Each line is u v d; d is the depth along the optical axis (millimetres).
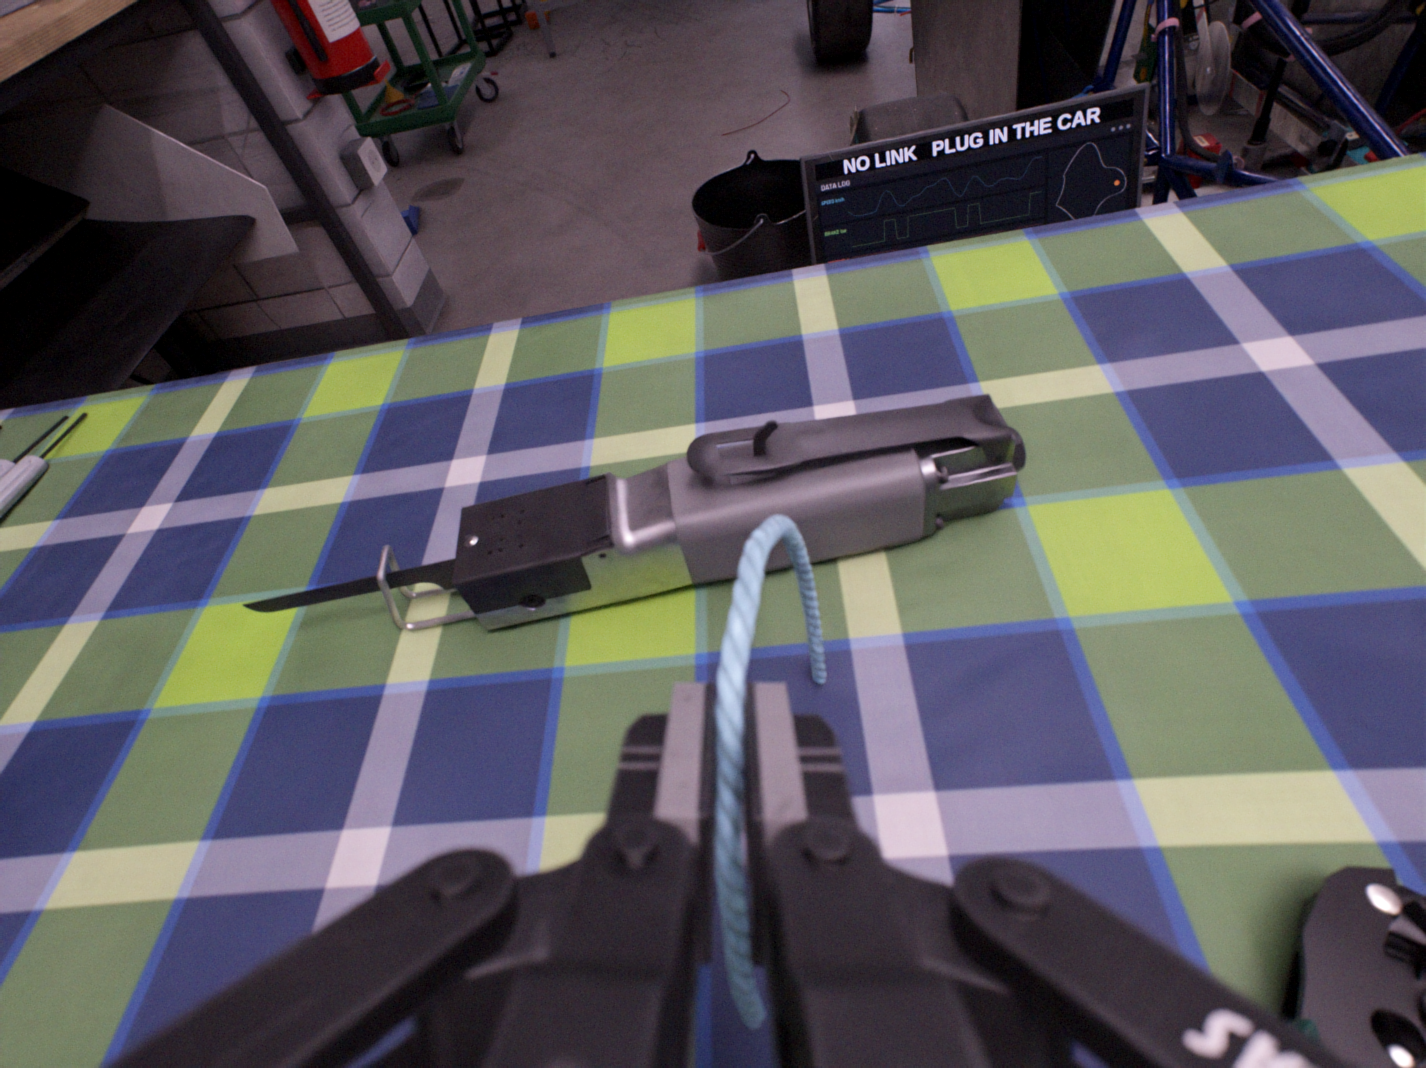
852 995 58
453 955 71
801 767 105
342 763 270
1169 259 353
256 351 2174
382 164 1869
